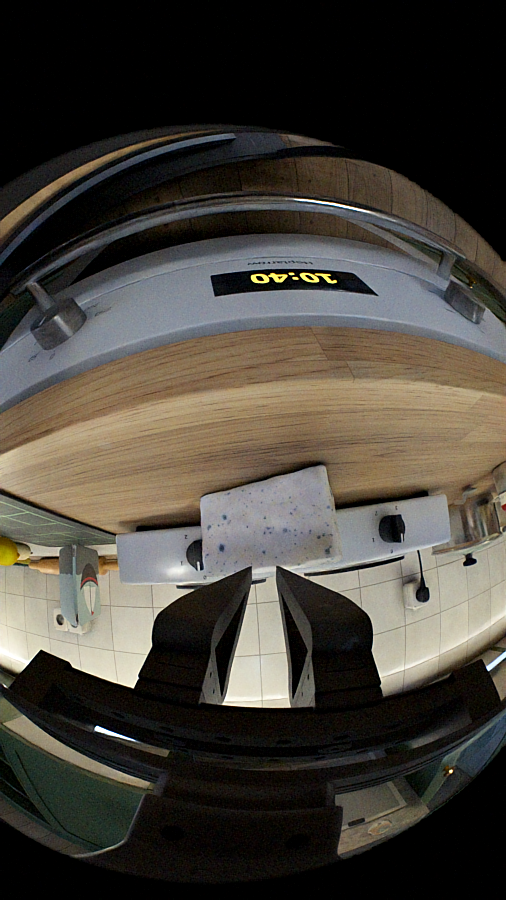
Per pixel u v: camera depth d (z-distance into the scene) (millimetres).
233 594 92
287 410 105
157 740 54
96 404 101
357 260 114
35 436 105
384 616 537
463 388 71
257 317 100
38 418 109
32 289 135
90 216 276
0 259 238
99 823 189
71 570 380
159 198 315
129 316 120
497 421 87
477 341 74
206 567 191
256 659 576
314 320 98
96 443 119
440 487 238
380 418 107
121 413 99
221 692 82
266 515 170
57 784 248
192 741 54
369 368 82
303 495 156
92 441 116
